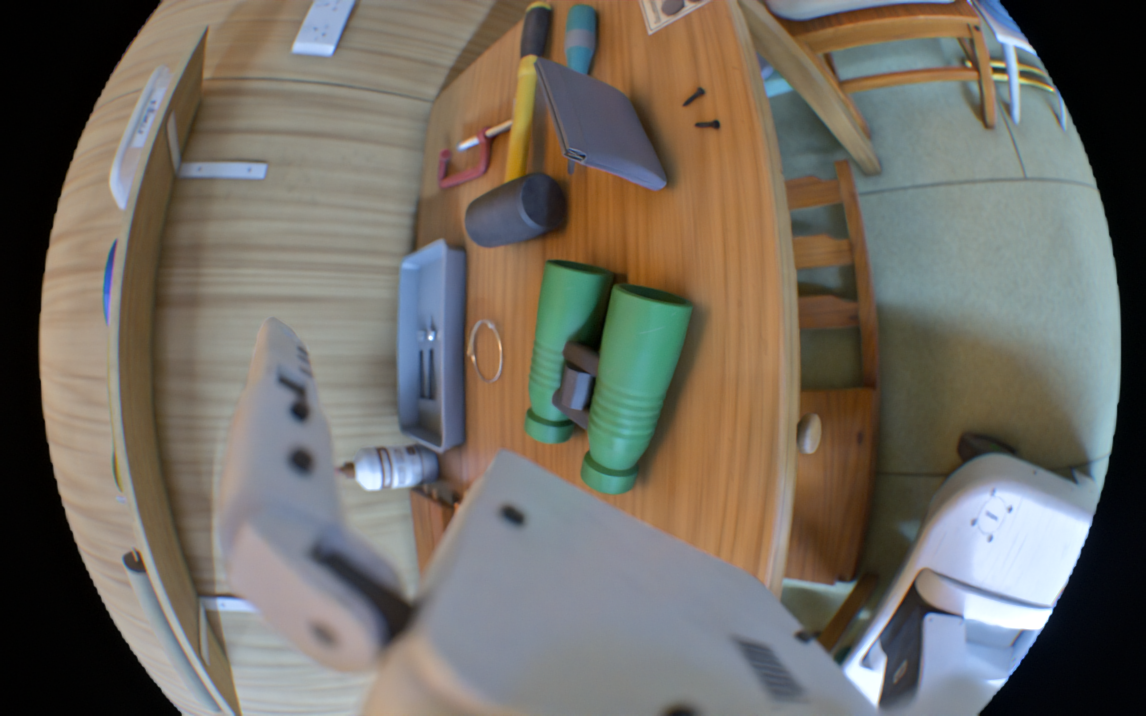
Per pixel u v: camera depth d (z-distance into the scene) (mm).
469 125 584
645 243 350
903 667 313
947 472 666
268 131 535
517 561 54
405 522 691
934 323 712
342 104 621
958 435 654
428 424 648
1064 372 418
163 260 424
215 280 496
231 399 512
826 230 906
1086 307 343
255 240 540
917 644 319
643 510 348
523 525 67
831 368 906
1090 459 283
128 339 289
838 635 575
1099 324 292
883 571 748
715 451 301
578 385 337
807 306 903
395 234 702
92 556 192
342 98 619
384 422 683
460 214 586
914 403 746
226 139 482
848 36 465
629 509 359
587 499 103
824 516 814
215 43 408
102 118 213
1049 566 201
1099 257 260
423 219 688
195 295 471
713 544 297
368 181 666
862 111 792
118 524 305
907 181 734
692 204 316
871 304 781
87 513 231
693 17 300
